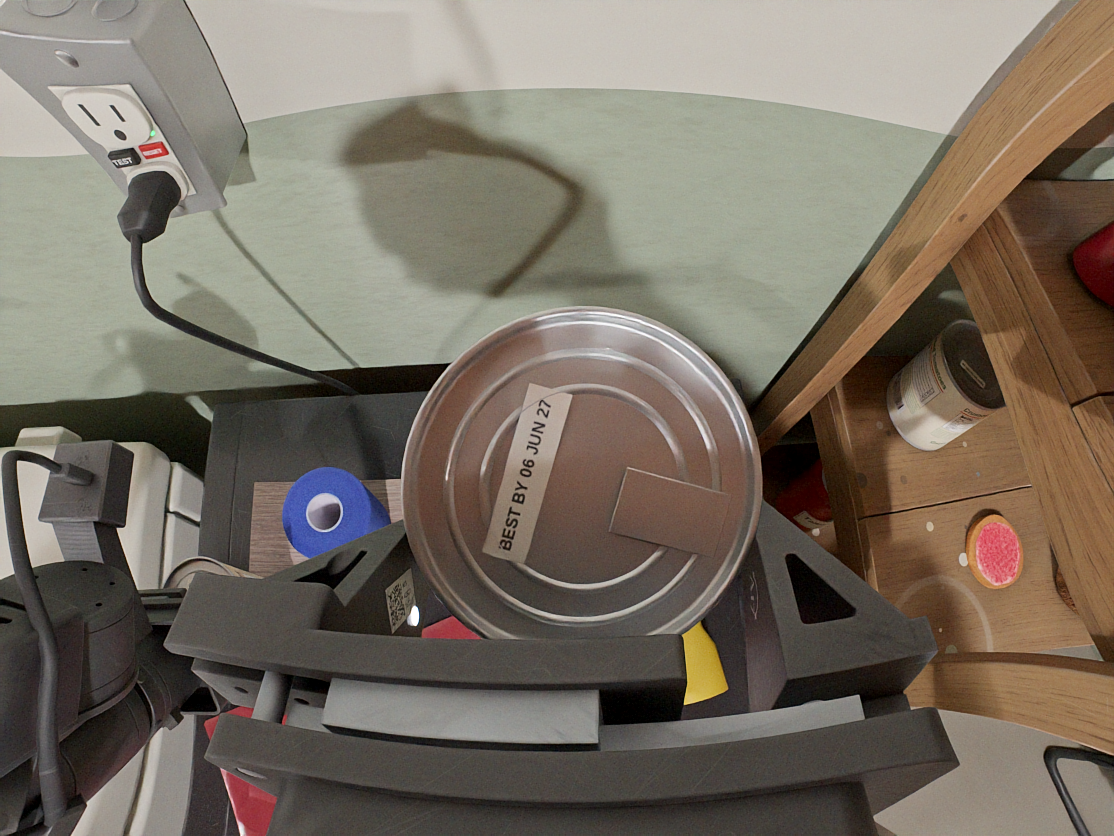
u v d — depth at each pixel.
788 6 0.238
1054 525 0.281
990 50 0.254
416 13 0.238
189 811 0.353
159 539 0.476
